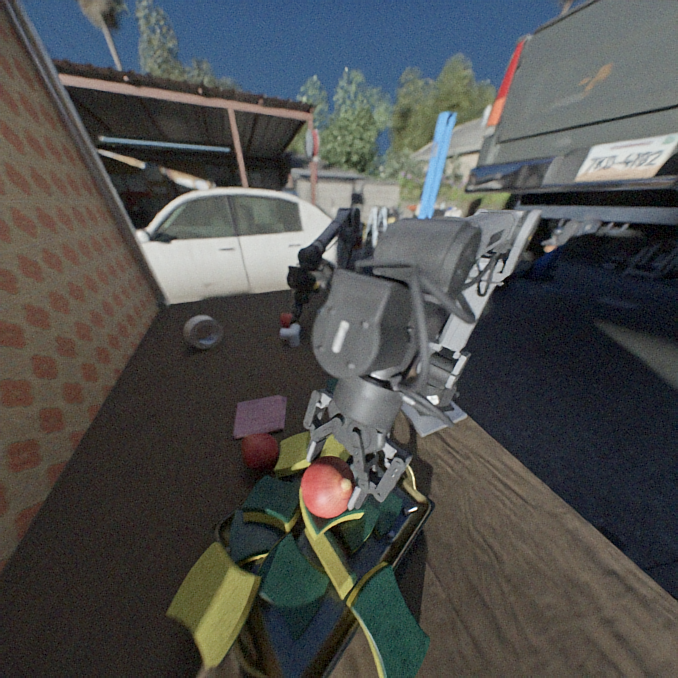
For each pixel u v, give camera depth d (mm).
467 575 317
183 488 410
